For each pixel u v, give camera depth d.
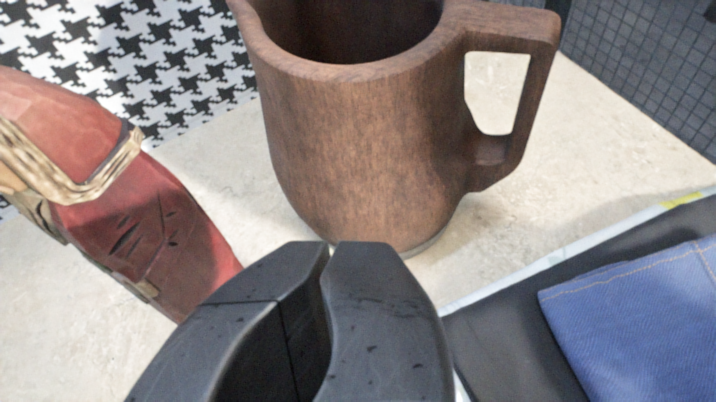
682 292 0.284
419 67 0.206
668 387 0.259
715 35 1.445
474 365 0.288
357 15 0.289
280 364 0.125
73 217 0.173
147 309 0.351
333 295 0.118
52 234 0.187
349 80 0.202
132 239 0.198
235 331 0.108
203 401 0.092
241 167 0.411
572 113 0.394
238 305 0.117
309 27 0.283
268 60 0.211
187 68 0.398
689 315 0.278
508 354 0.289
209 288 0.258
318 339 0.140
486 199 0.362
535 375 0.280
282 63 0.208
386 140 0.233
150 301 0.240
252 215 0.383
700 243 0.295
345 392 0.091
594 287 0.288
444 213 0.292
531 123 0.246
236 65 0.419
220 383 0.099
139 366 0.328
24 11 0.313
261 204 0.388
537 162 0.373
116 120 0.181
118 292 0.362
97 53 0.354
